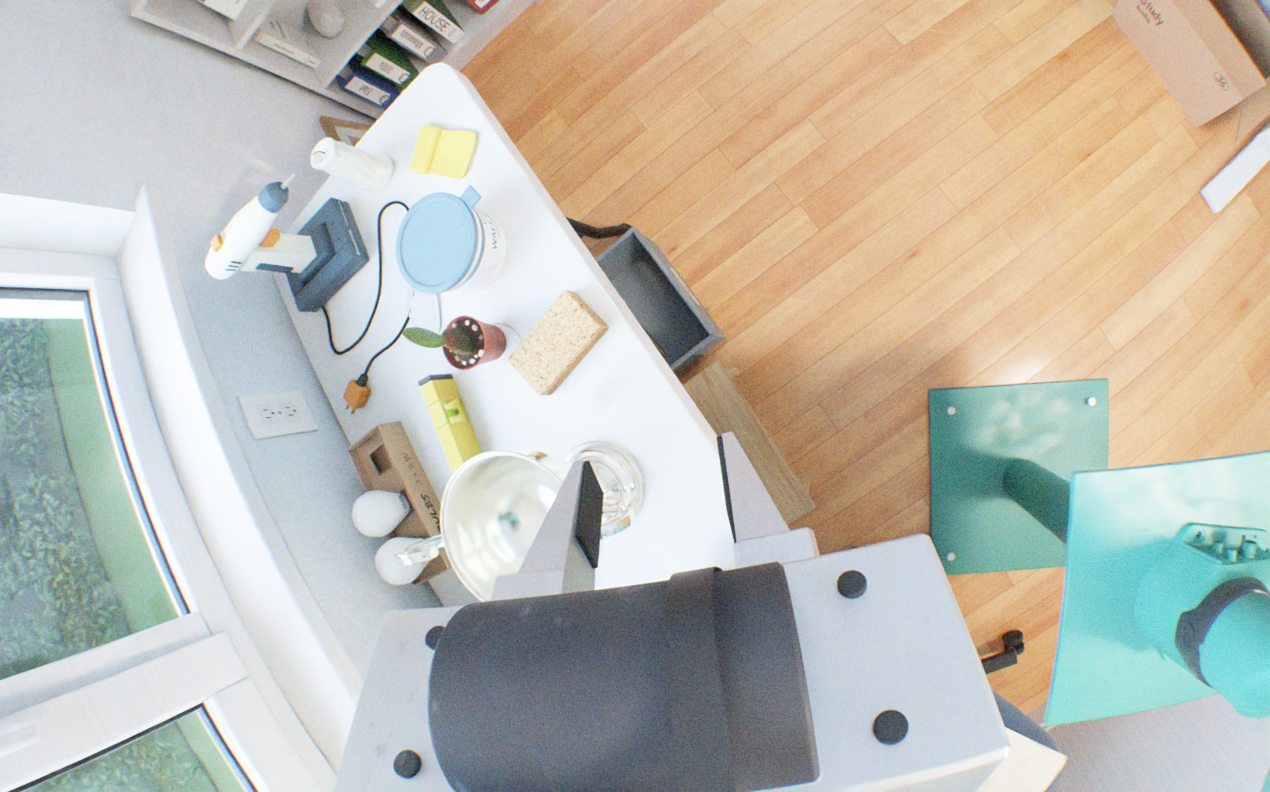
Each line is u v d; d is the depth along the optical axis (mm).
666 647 84
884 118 1234
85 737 294
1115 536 531
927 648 91
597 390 645
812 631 101
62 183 498
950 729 78
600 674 84
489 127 675
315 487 685
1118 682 525
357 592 643
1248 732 594
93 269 589
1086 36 1064
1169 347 1055
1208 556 441
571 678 85
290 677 538
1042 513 917
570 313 619
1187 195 1016
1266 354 961
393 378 732
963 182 1190
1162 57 954
